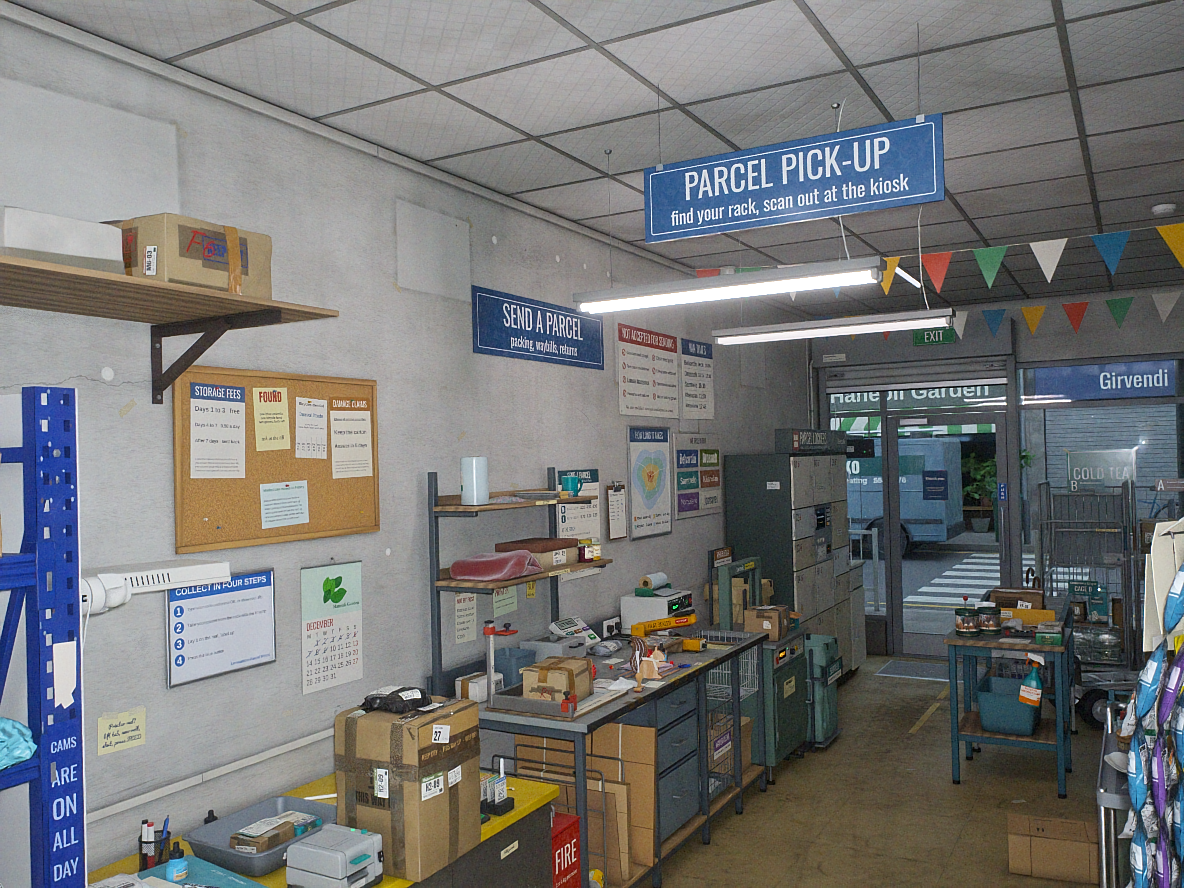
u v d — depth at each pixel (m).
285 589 3.341
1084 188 4.701
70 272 2.120
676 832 4.403
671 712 4.366
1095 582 7.227
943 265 5.090
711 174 3.132
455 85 3.209
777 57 3.050
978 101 3.482
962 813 4.917
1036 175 4.453
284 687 3.325
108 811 2.735
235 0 2.587
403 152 3.891
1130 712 1.599
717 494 6.715
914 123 2.821
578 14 2.719
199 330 2.853
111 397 2.796
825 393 8.871
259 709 3.229
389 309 3.846
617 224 5.185
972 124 3.731
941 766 5.653
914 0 2.688
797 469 6.678
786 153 3.009
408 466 3.919
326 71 3.069
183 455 2.986
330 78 3.125
